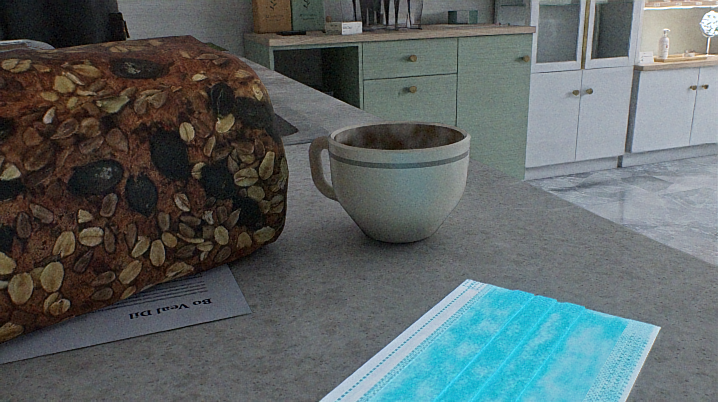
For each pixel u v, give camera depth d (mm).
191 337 290
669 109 3788
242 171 349
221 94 332
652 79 3678
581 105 3579
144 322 303
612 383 246
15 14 1124
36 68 281
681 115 3834
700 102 3858
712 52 4180
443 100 3020
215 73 339
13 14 1125
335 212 452
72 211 288
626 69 3617
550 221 423
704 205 3162
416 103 2975
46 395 250
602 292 322
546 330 283
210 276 351
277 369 263
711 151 4098
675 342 275
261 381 255
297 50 3282
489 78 3072
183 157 321
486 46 3017
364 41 2780
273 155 361
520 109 3185
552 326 286
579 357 264
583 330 285
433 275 347
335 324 298
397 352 271
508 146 3223
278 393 247
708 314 298
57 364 271
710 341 275
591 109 3611
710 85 3847
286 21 3088
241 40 3191
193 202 332
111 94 292
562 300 315
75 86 286
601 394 239
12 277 275
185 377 259
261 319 304
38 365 271
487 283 336
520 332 282
